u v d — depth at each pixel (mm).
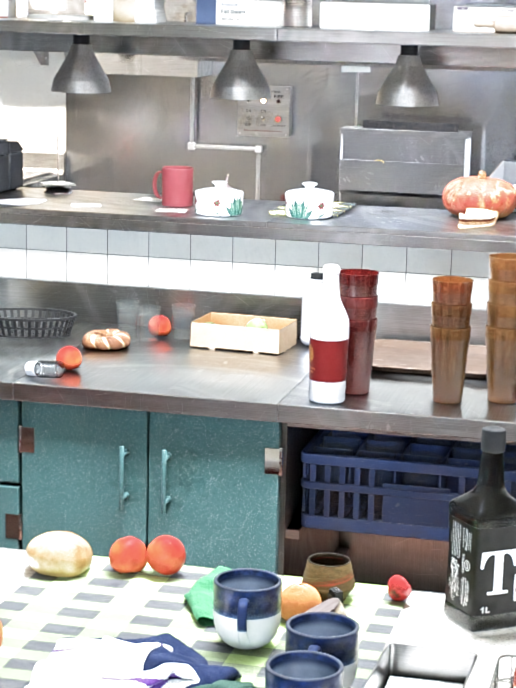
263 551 3689
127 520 3749
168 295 4307
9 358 3940
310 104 7343
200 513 3706
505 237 4061
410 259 4186
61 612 2368
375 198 7031
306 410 3565
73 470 3757
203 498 3697
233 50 4350
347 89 7294
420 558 4293
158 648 2145
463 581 2341
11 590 2452
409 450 3828
